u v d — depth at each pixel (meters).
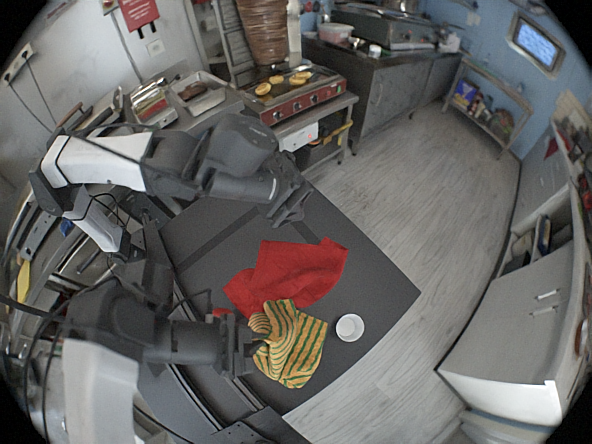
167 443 0.638
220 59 0.756
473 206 1.347
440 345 0.929
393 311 0.455
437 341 0.945
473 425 0.469
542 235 0.671
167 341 0.170
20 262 0.350
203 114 0.606
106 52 0.449
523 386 0.213
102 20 0.289
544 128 0.977
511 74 1.006
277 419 0.321
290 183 0.301
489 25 0.773
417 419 0.712
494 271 1.063
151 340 0.140
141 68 0.668
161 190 0.219
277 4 0.533
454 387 0.706
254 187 0.285
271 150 0.220
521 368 0.282
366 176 1.509
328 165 1.570
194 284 0.512
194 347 0.185
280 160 0.325
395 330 1.017
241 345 0.198
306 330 0.444
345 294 0.486
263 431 0.304
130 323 0.123
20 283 0.312
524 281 0.614
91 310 0.098
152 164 0.189
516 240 1.061
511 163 1.590
